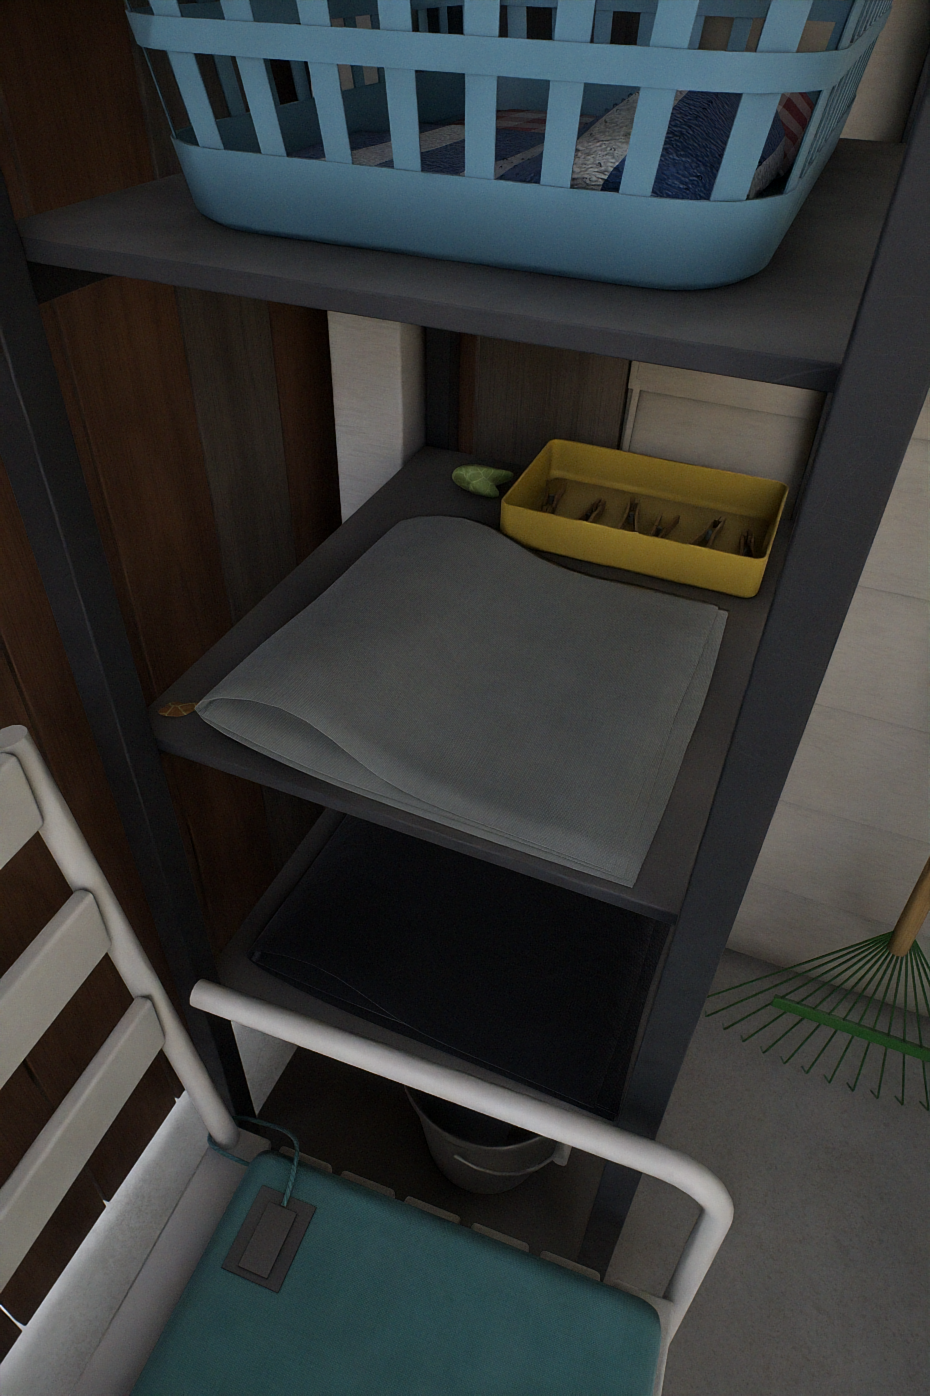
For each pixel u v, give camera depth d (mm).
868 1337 1075
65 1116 602
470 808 625
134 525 842
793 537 361
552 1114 639
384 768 640
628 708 712
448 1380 651
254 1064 1317
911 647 1051
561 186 390
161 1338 671
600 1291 698
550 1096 834
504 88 777
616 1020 887
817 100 363
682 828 626
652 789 650
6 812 524
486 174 399
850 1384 1039
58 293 510
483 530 867
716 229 385
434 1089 657
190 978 846
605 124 422
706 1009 1400
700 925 520
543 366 1020
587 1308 687
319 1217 732
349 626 706
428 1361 659
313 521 1159
